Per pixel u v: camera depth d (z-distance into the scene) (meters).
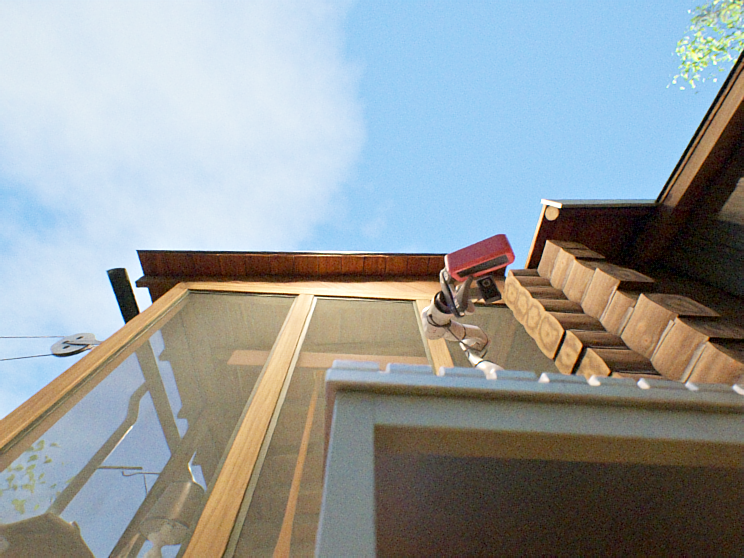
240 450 0.917
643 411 0.271
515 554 0.389
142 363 2.112
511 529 0.363
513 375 0.283
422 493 0.328
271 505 3.168
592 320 1.389
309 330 2.283
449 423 0.239
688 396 0.280
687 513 0.354
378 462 0.303
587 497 0.336
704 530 0.372
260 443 0.942
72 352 1.318
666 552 0.394
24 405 1.011
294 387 2.508
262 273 2.033
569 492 0.332
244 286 1.874
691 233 1.989
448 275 0.750
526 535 0.369
